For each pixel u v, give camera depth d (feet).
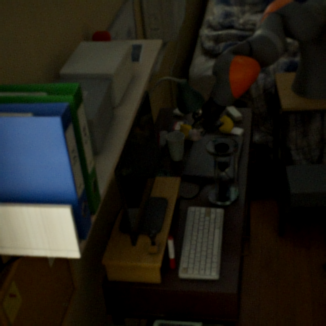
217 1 13.540
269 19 7.752
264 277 10.108
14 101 3.935
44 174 3.892
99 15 7.329
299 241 10.743
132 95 5.852
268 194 11.920
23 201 4.056
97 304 7.512
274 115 10.783
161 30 10.446
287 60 11.169
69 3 6.265
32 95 3.890
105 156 5.011
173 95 12.451
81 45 6.053
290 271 10.167
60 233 4.019
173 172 8.310
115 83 5.598
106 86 5.263
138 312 6.837
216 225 7.225
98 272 7.524
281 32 7.636
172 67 12.158
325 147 11.496
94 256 7.339
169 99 12.288
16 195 4.036
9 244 4.159
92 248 7.250
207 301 6.550
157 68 10.051
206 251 6.892
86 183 4.226
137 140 6.515
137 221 6.397
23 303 5.167
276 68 11.328
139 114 6.644
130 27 8.743
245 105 11.822
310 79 9.477
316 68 9.368
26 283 5.220
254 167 11.561
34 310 5.410
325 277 9.985
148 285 6.607
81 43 6.095
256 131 11.931
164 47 10.713
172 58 12.544
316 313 9.389
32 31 5.333
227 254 6.891
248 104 11.663
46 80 5.681
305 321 9.281
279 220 10.699
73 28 6.404
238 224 7.298
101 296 7.681
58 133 3.689
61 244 4.076
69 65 5.688
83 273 6.924
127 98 5.811
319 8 8.436
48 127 3.676
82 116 4.031
